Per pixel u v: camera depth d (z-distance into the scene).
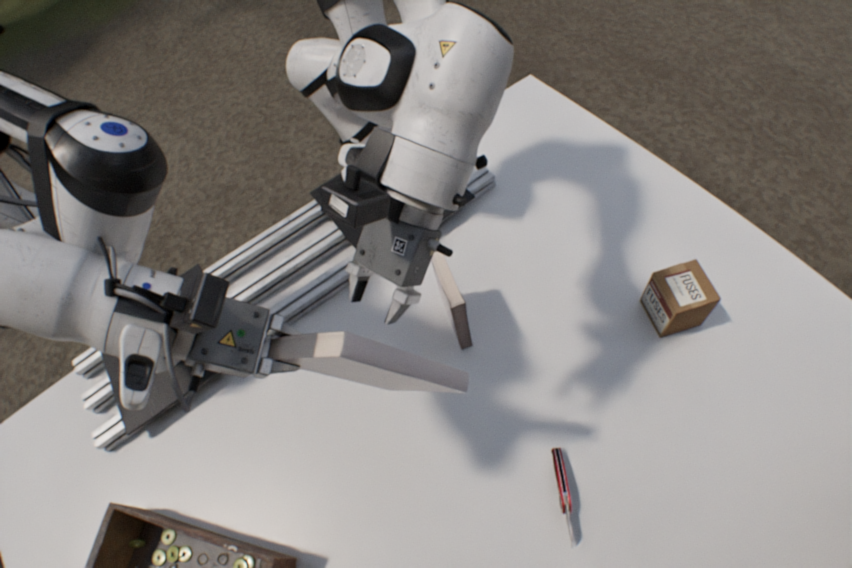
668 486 0.774
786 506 0.724
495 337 0.959
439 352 0.960
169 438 0.949
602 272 0.998
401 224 0.462
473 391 0.910
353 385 0.952
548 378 0.901
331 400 0.942
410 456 0.865
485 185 1.130
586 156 1.165
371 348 0.447
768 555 0.693
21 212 0.650
